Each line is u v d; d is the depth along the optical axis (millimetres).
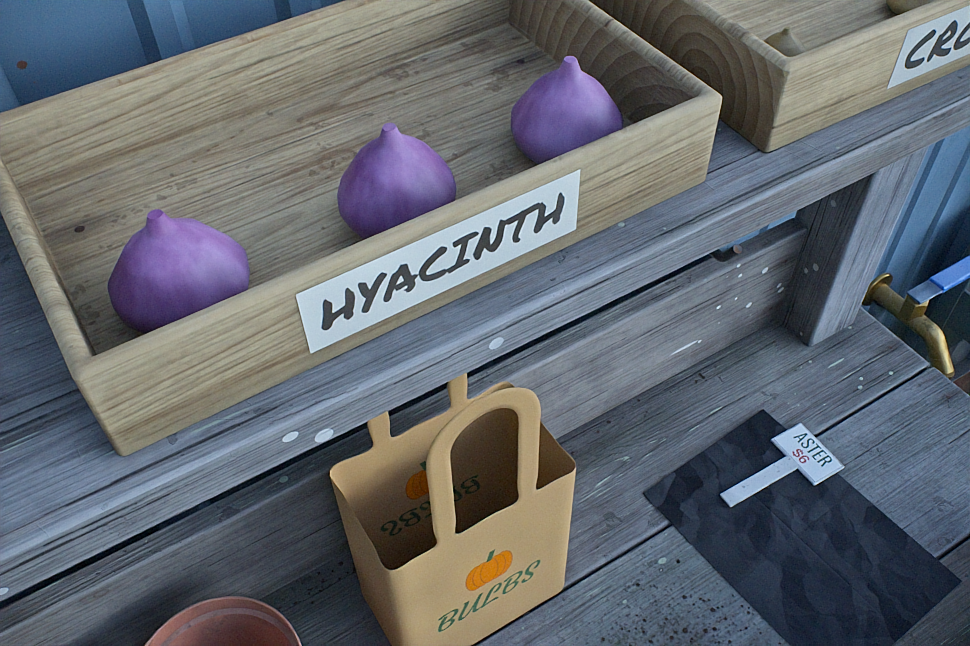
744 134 461
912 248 1373
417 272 365
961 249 1446
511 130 434
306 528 780
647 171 408
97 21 514
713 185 439
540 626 796
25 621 661
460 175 435
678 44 478
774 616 798
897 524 856
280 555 786
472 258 379
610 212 413
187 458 341
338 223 414
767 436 922
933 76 489
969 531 851
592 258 408
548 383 842
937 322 1448
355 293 353
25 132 409
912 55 464
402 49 493
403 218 380
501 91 479
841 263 904
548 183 375
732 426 932
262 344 343
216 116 457
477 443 761
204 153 449
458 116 466
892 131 465
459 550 652
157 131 444
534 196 375
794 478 889
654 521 862
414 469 734
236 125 463
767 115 441
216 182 434
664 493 881
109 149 436
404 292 369
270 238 408
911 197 1253
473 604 729
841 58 433
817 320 969
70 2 499
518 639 789
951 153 1230
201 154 448
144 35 531
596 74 469
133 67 542
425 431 707
